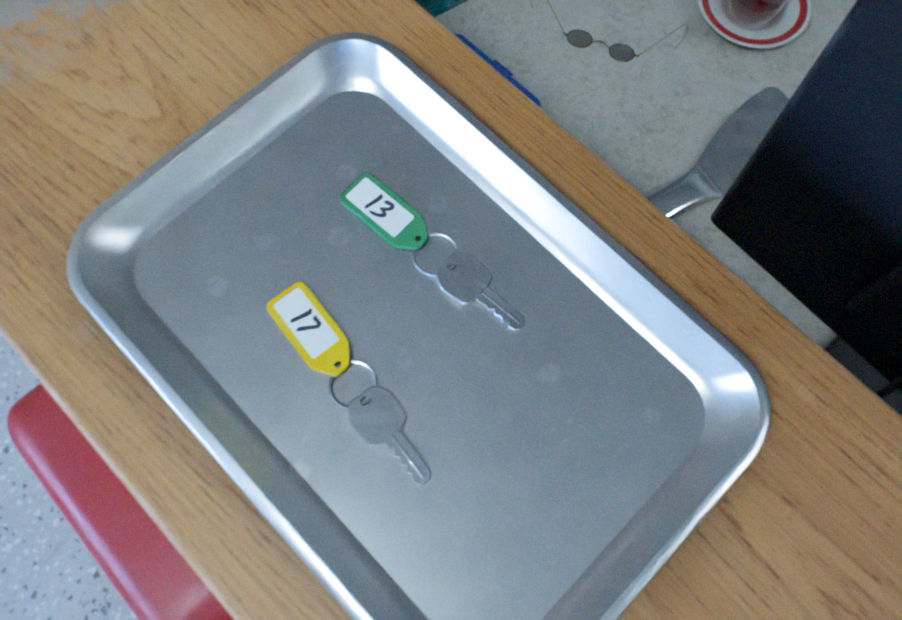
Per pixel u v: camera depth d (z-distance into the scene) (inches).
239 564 12.54
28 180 14.88
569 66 27.69
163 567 30.45
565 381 13.51
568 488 12.89
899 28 12.82
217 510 12.83
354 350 13.66
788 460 13.20
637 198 14.88
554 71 27.61
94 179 14.90
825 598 12.45
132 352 12.92
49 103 15.47
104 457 13.14
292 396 13.37
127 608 48.81
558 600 12.29
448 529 12.65
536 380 13.51
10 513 50.70
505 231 14.48
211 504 12.86
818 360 13.81
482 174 14.75
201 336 13.72
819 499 12.98
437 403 13.35
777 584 12.52
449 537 12.60
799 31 27.57
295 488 12.73
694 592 12.46
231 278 14.11
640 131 26.80
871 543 12.75
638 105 27.16
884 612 12.39
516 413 13.31
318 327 13.64
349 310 13.92
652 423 13.27
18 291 14.11
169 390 12.71
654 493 12.87
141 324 13.53
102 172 14.95
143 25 16.14
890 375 19.59
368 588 12.02
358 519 12.69
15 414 32.59
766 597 12.45
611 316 13.93
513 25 28.28
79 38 16.01
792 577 12.56
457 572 12.42
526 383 13.49
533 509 12.77
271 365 13.56
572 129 26.80
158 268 14.16
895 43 13.07
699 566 12.60
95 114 15.40
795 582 12.53
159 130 15.29
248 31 16.12
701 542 12.73
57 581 49.31
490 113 15.49
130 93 15.57
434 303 13.98
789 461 13.19
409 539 12.59
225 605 12.36
